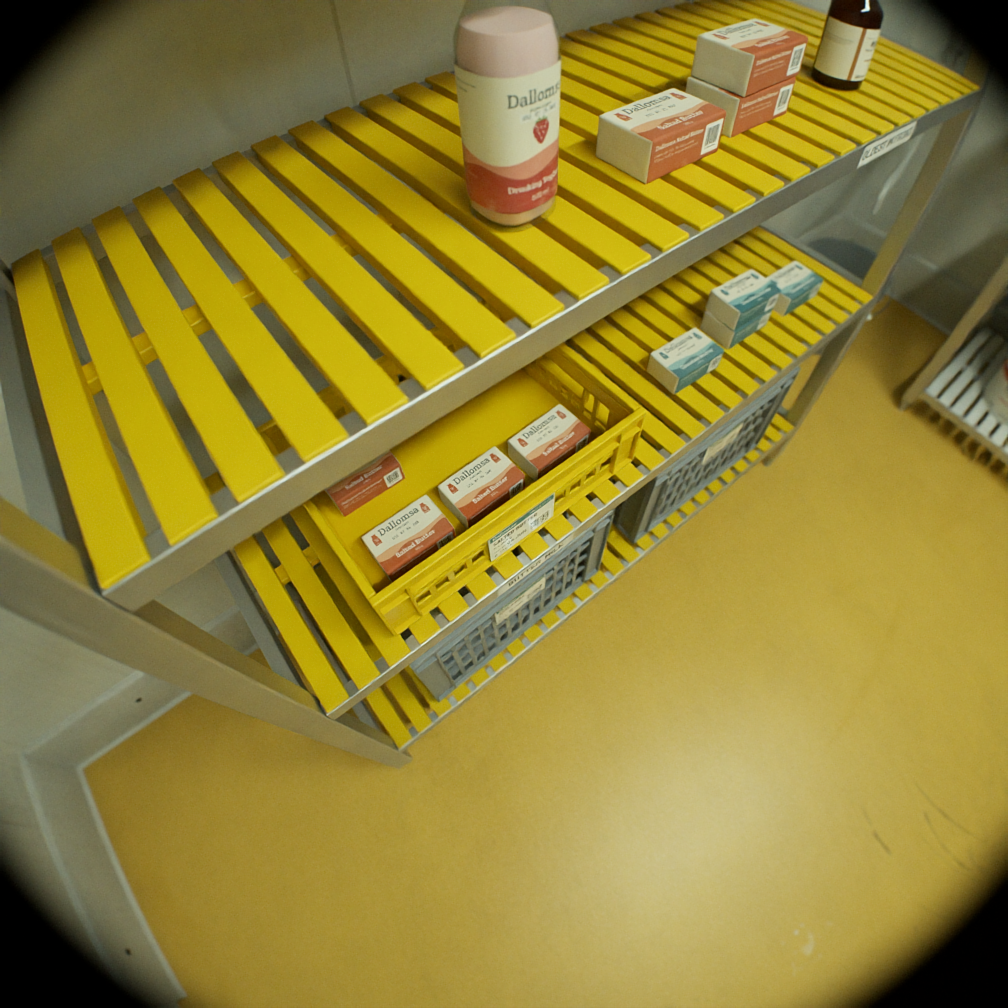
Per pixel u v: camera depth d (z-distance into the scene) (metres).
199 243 0.448
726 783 1.083
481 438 0.807
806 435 1.527
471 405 0.840
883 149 0.543
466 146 0.391
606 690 1.194
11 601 0.247
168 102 0.502
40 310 0.416
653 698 1.180
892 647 1.206
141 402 0.354
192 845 1.047
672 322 0.935
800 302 0.935
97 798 1.092
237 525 0.322
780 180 0.465
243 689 0.459
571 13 0.708
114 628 0.309
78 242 0.466
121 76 0.457
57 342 0.393
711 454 1.055
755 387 0.853
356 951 0.947
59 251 0.461
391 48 0.604
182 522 0.305
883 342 1.709
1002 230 1.426
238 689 0.453
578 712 1.172
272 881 1.013
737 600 1.287
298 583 0.711
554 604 1.081
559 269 0.406
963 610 1.239
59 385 0.368
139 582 0.299
